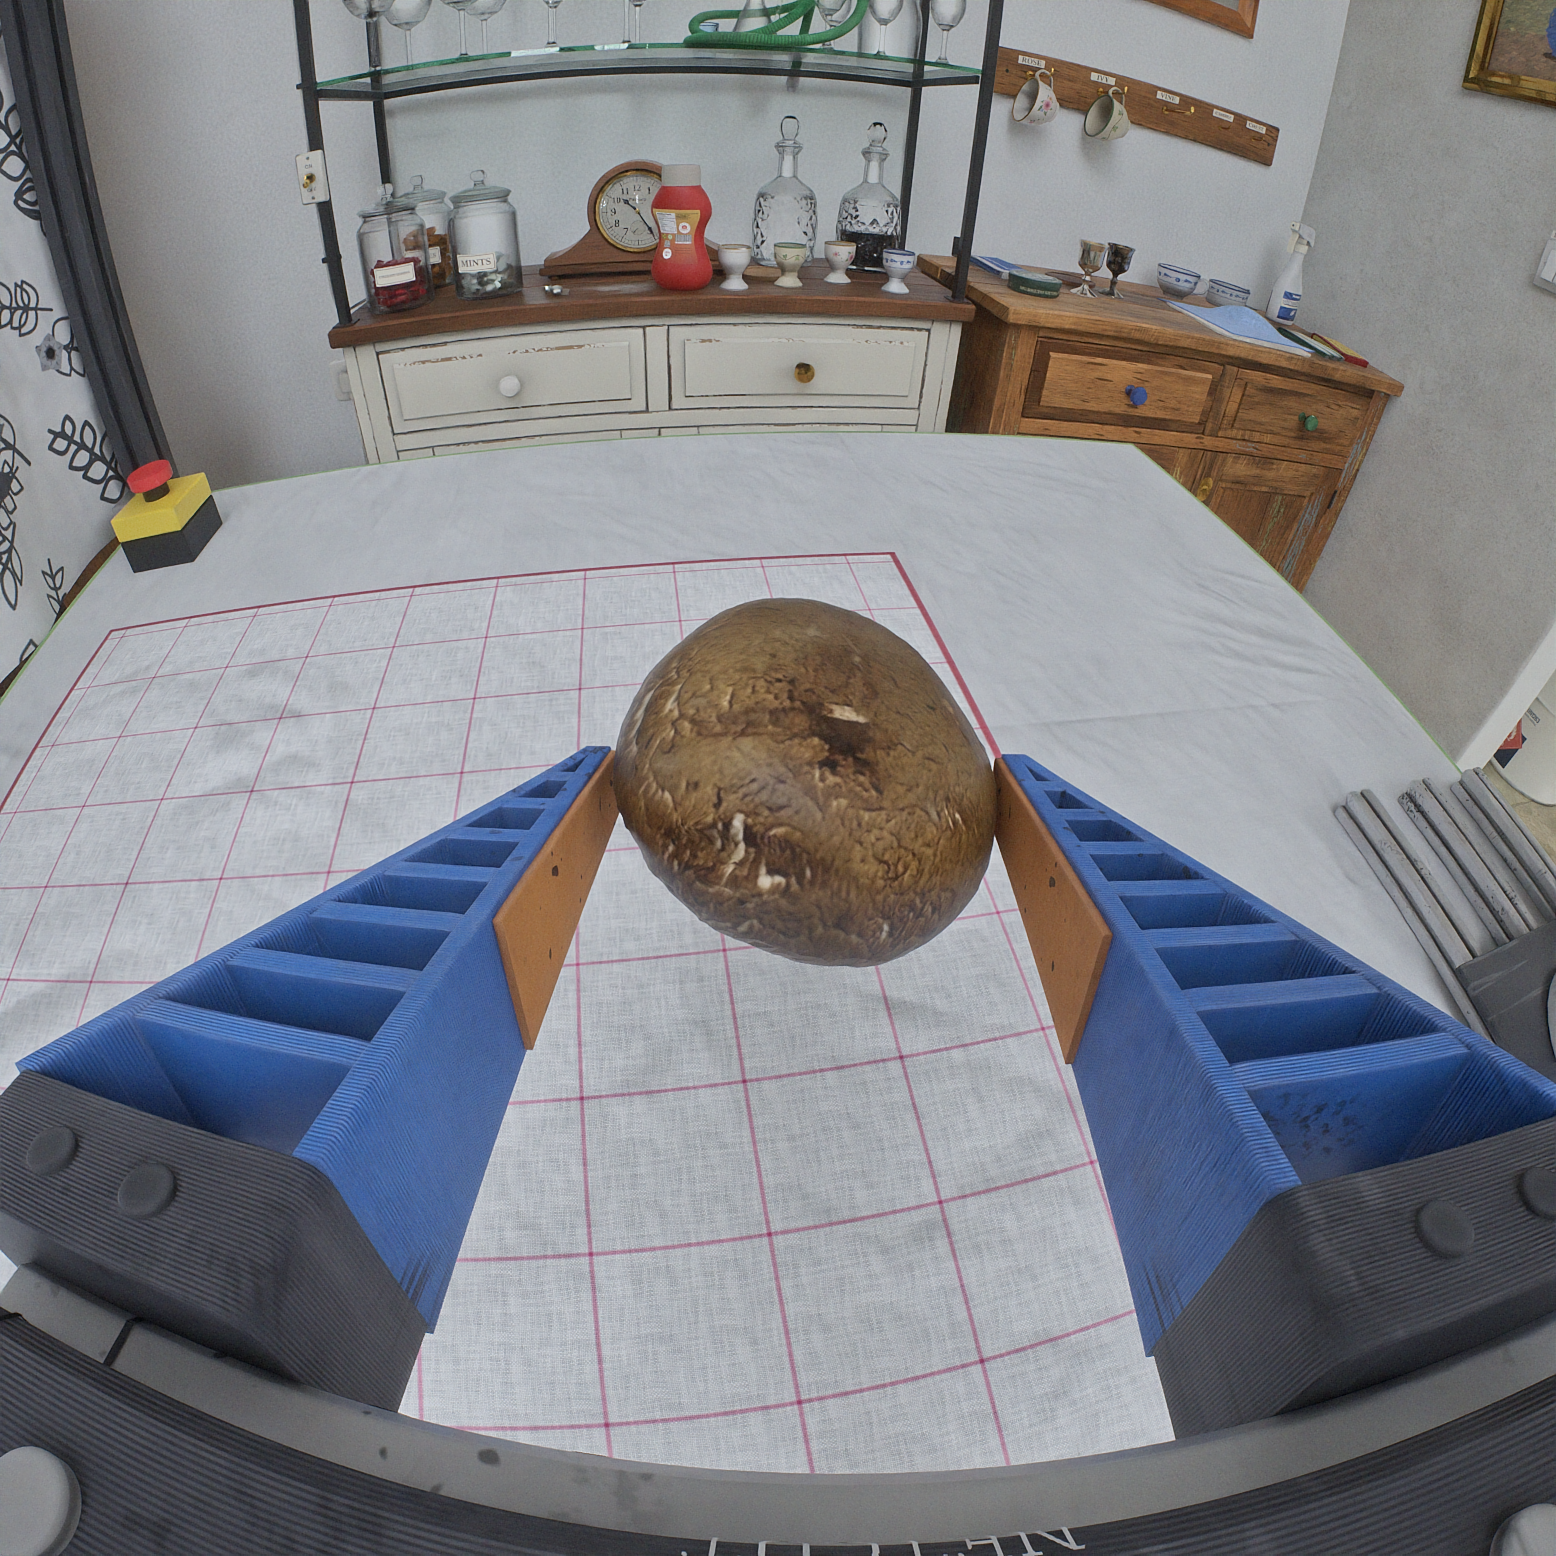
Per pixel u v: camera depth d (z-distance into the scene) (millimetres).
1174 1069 53
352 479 630
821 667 99
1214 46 966
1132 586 545
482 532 556
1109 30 959
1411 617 1190
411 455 1056
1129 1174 58
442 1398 183
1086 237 1263
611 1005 294
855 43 975
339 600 487
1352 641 1354
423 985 58
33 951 274
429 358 958
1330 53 944
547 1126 256
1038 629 494
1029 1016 297
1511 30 576
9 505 413
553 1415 184
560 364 1001
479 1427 178
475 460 654
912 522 590
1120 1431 180
